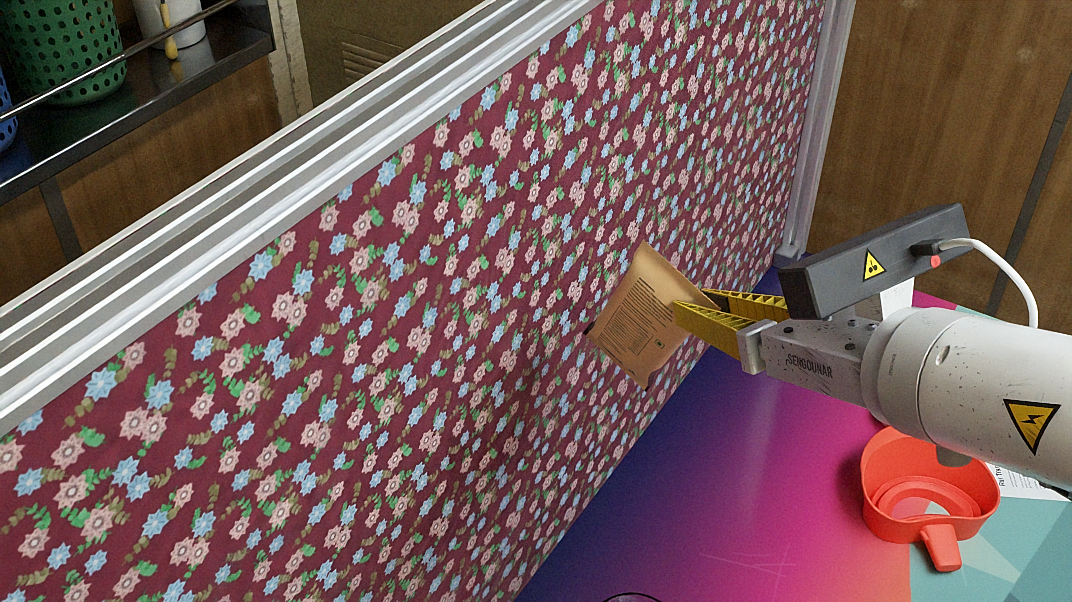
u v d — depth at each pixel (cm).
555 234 88.8
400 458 79.6
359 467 74.9
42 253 114.8
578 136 85.8
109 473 53.8
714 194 121.1
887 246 59.0
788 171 145.1
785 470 125.8
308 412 67.0
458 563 96.1
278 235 53.8
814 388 64.2
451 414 84.2
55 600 53.7
